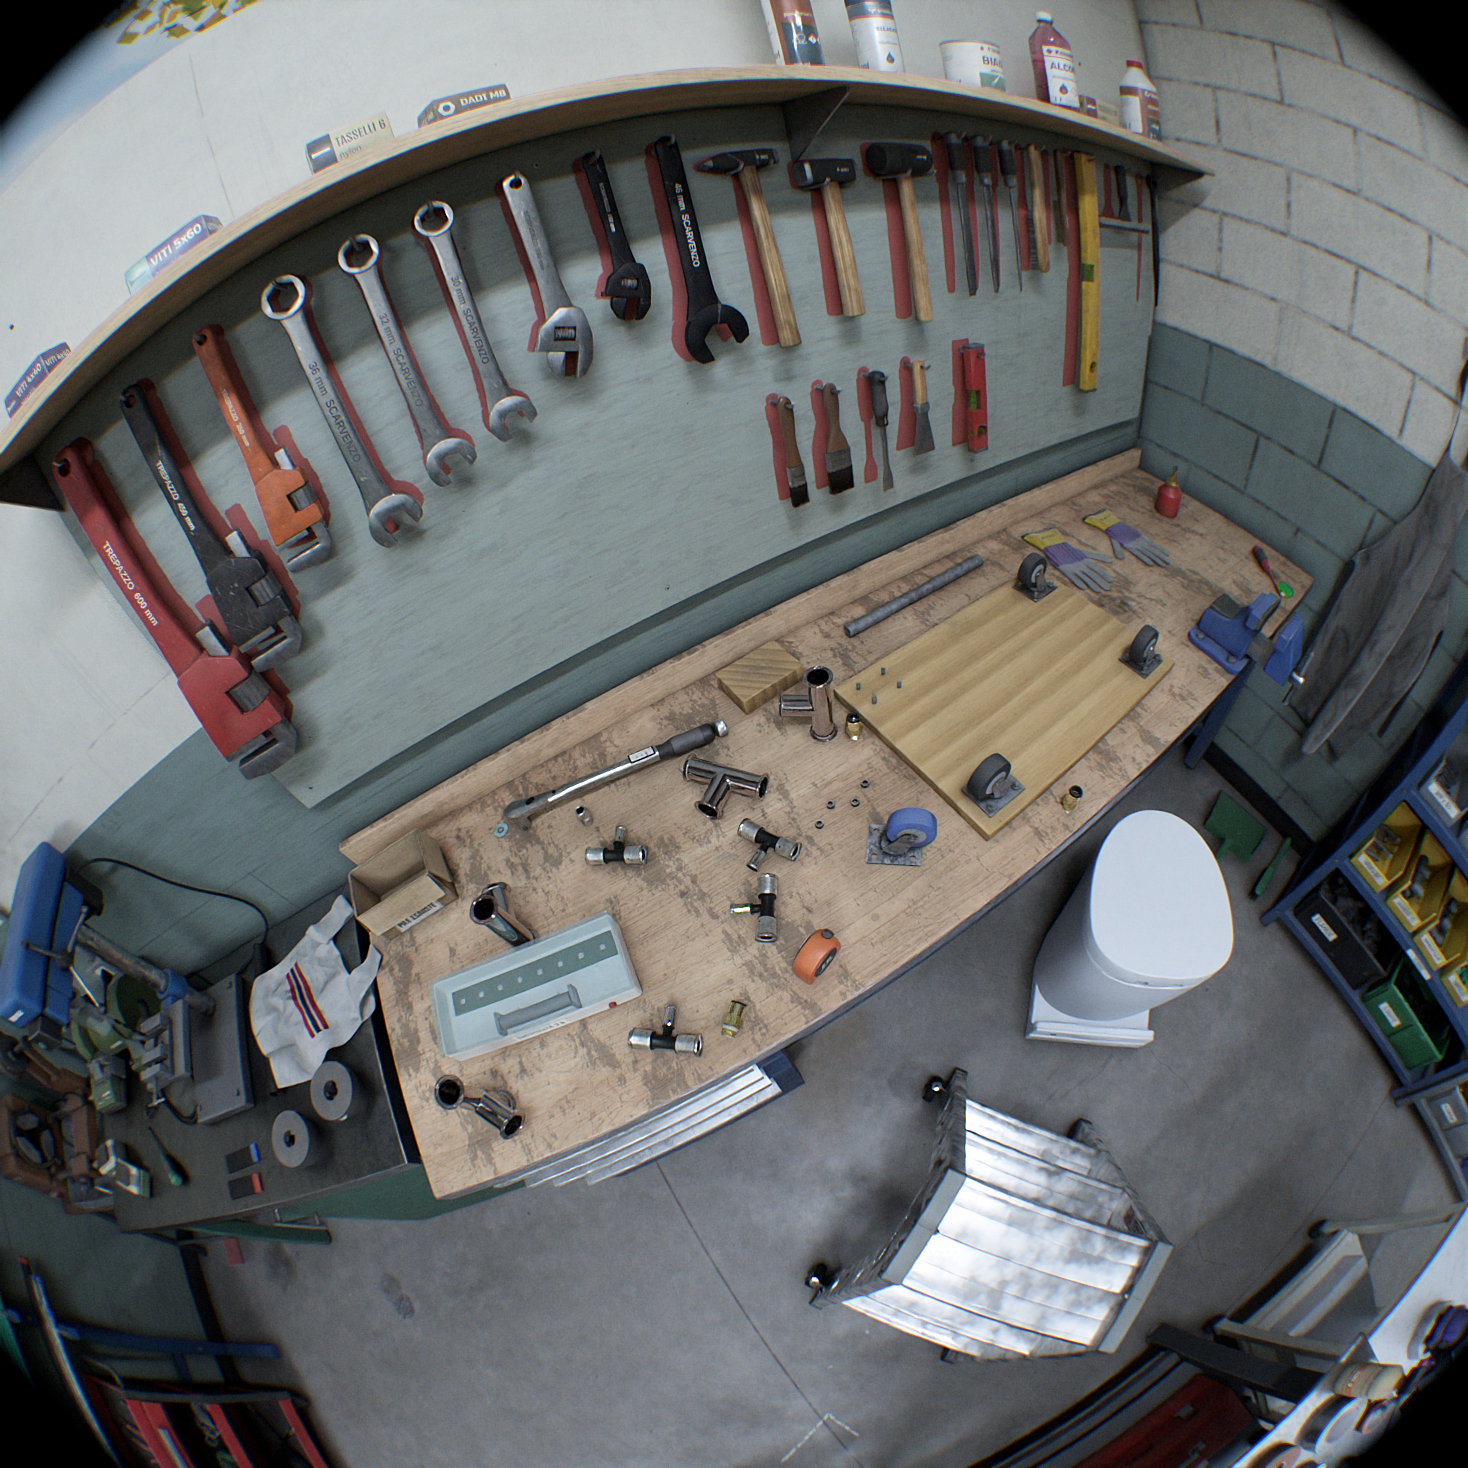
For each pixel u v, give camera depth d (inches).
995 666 41.77
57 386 8.82
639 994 32.17
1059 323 39.12
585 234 22.54
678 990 32.28
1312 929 46.32
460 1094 24.62
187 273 10.25
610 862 38.51
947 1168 27.01
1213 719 62.67
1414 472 24.88
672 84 13.78
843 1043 59.55
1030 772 35.70
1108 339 42.61
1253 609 34.15
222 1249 42.85
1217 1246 32.03
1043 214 28.98
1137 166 28.48
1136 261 36.84
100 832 26.97
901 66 16.49
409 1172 32.81
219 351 16.01
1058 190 28.04
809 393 35.09
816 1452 28.11
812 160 22.55
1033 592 45.92
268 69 7.58
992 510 51.59
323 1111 28.84
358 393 22.57
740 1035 30.03
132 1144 26.57
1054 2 14.74
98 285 10.14
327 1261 44.94
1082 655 40.87
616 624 40.23
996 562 50.76
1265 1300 23.79
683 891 36.29
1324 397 31.05
